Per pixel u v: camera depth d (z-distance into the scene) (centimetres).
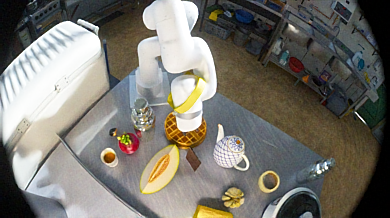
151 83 76.9
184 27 39.4
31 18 125.6
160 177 58.1
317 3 176.0
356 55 170.5
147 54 63.3
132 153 66.9
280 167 72.4
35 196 31.4
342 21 156.4
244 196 63.1
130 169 63.0
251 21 255.2
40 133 50.6
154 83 77.6
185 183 63.6
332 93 225.7
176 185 62.6
